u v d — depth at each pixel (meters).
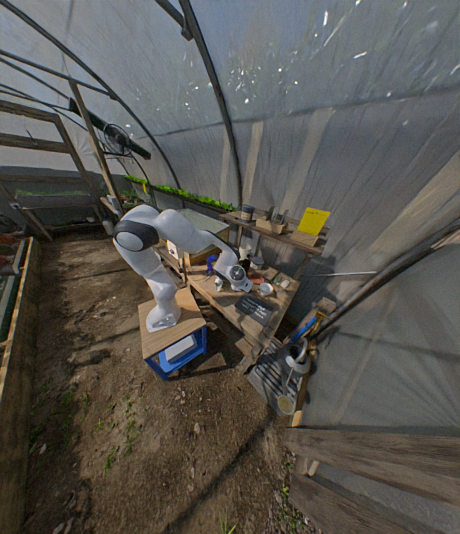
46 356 1.057
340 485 0.525
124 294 1.627
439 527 0.657
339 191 0.718
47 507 0.606
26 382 0.886
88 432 0.782
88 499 0.629
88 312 1.385
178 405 0.911
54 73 0.898
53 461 0.699
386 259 0.775
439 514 0.682
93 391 0.925
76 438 0.762
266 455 0.778
